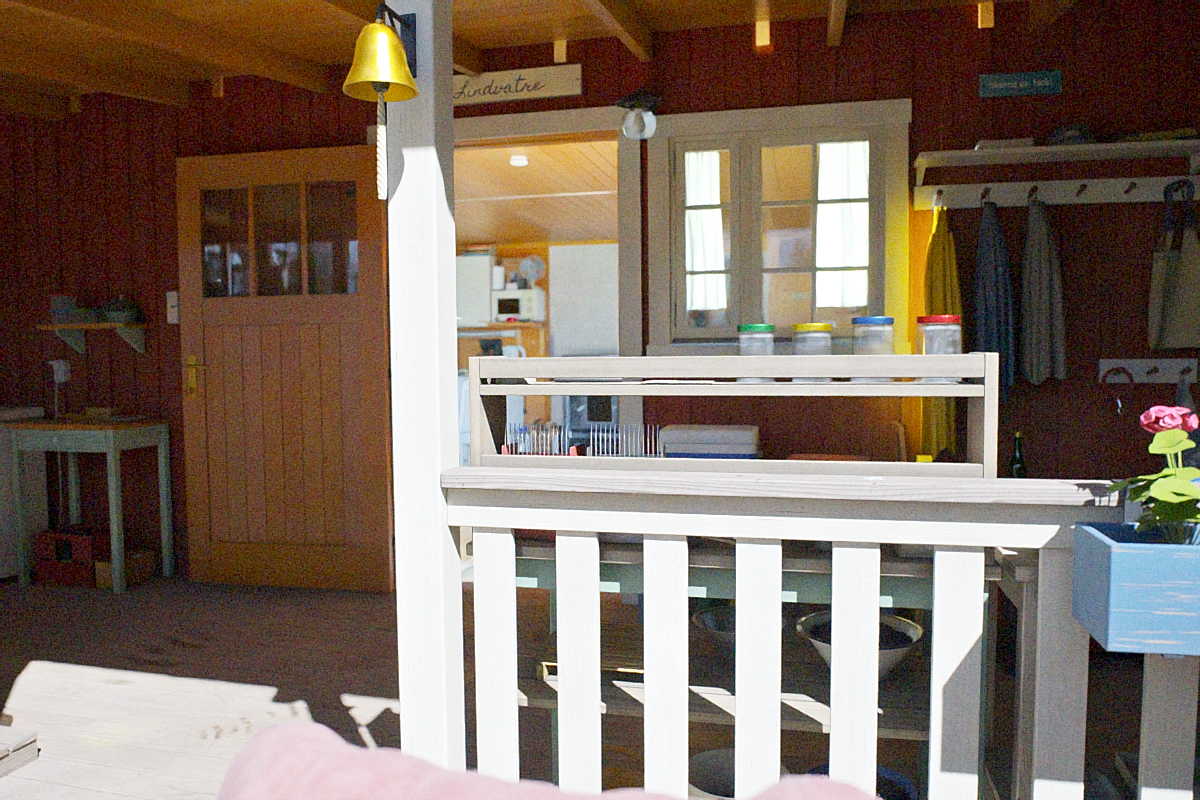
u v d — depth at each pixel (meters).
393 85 1.436
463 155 4.951
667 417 3.736
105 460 4.454
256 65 3.488
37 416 4.349
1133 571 1.105
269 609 3.749
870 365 1.405
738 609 1.440
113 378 4.414
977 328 3.159
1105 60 3.242
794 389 1.436
